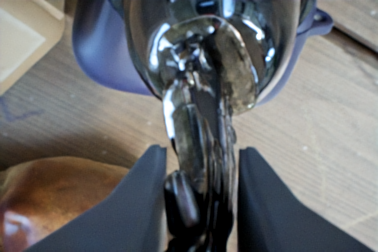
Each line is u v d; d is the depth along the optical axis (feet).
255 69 0.635
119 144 1.079
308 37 1.007
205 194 0.506
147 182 0.481
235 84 0.632
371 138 1.103
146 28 0.639
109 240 0.408
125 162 1.097
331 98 1.061
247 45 0.626
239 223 0.523
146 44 0.639
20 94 1.024
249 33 0.625
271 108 1.064
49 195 0.954
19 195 0.964
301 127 1.084
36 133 1.059
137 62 0.655
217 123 0.589
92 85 1.024
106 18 0.877
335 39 1.014
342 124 1.086
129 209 0.444
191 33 0.617
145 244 0.426
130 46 0.662
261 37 0.629
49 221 0.944
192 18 0.618
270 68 0.642
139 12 0.648
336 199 1.161
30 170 0.989
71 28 0.977
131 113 1.052
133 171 0.497
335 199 1.161
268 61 0.638
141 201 0.455
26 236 0.950
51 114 1.044
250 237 0.469
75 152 1.081
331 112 1.074
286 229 0.424
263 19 0.631
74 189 0.958
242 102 0.641
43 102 1.033
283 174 1.128
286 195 0.466
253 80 0.634
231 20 0.621
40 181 0.967
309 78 1.041
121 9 0.782
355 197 1.161
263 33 0.630
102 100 1.038
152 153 0.527
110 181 0.972
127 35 0.667
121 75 0.915
